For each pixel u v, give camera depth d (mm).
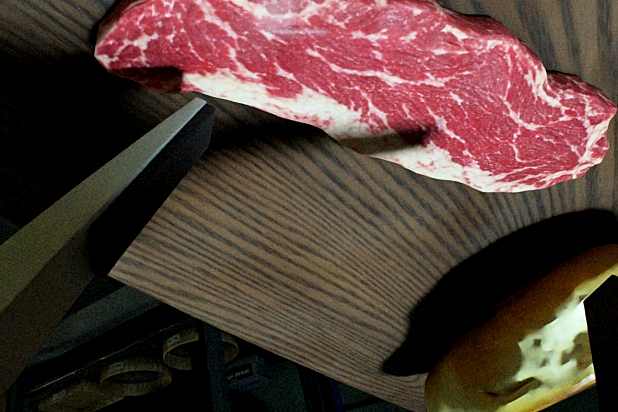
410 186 149
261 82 96
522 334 165
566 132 129
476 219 172
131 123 107
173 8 79
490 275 212
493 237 186
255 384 2020
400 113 110
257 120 115
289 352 225
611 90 135
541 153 134
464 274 205
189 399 2083
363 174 139
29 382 2126
